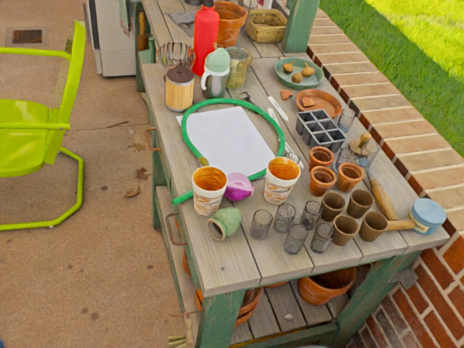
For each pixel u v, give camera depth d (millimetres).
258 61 1500
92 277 1762
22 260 1778
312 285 1324
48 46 2955
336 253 950
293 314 1422
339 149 1210
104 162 2235
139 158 2287
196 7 1745
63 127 1516
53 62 2825
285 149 1181
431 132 1297
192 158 1110
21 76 2674
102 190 2098
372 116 1317
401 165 1182
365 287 1245
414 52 3940
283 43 1558
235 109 1282
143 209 2046
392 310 1304
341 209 969
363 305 1304
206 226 932
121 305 1691
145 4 1708
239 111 1278
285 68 1437
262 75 1438
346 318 1373
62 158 2218
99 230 1930
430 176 1151
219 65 1208
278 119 1274
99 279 1759
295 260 923
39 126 1493
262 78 1424
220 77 1241
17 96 2530
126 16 2017
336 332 1449
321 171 1064
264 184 1075
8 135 1784
